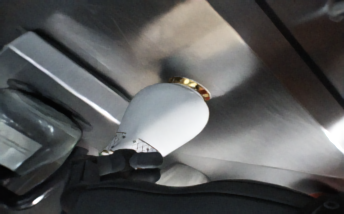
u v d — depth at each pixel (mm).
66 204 114
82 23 299
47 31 355
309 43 300
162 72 310
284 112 269
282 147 332
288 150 332
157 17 235
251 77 246
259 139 342
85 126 504
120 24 269
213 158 484
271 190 91
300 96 247
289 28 284
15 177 437
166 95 270
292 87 242
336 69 325
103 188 109
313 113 256
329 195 86
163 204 96
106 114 393
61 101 438
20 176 446
